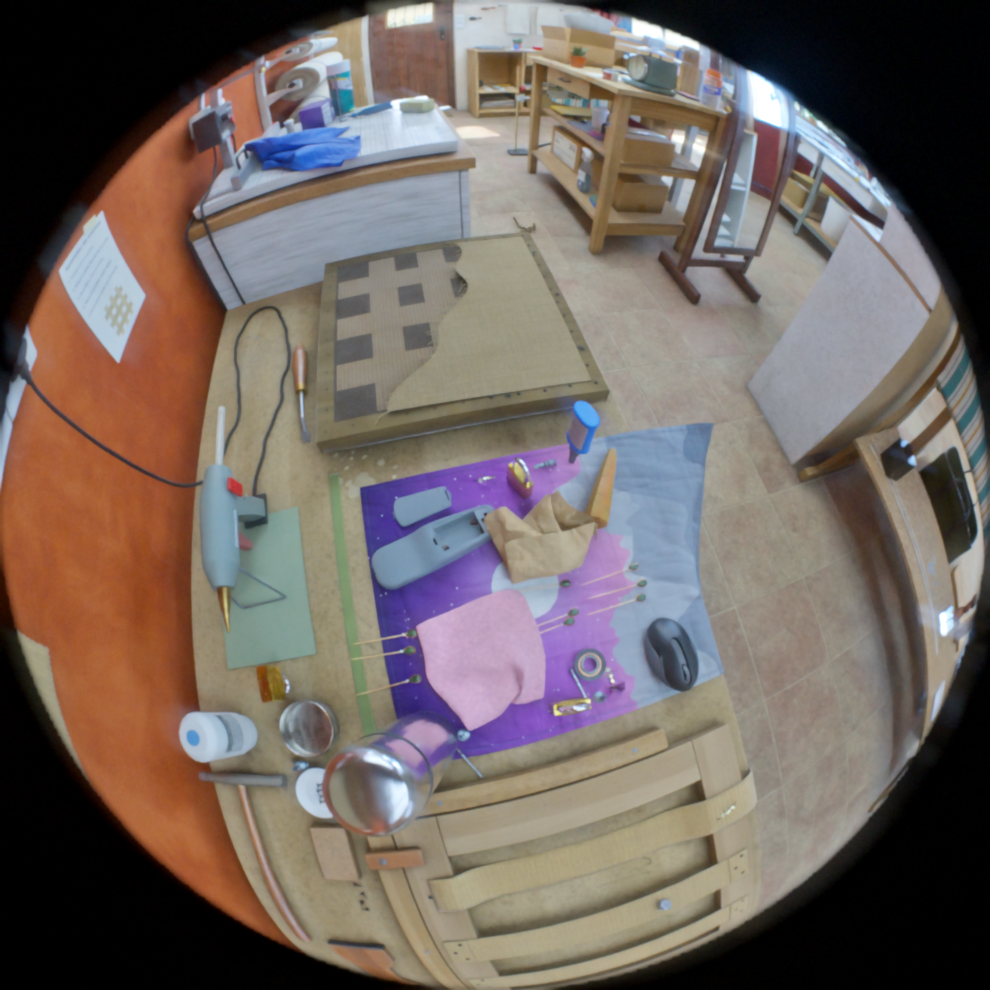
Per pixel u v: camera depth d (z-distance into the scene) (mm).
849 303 854
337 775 197
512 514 491
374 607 482
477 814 366
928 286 493
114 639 331
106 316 368
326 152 564
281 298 725
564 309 624
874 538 1186
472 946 280
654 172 1421
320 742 410
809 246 2085
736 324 1615
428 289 643
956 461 934
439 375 555
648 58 868
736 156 1073
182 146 460
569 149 1809
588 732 423
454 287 646
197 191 594
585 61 1265
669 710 430
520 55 2247
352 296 640
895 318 695
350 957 249
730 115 909
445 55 2428
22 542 202
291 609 476
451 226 746
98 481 359
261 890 306
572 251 1792
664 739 399
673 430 589
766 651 1041
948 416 798
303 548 512
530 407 554
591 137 1525
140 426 462
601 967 244
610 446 577
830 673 994
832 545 1178
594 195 1699
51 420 270
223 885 275
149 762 304
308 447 576
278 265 709
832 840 690
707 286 1725
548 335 596
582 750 414
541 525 491
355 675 447
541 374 562
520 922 315
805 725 932
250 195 564
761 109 838
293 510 532
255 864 327
